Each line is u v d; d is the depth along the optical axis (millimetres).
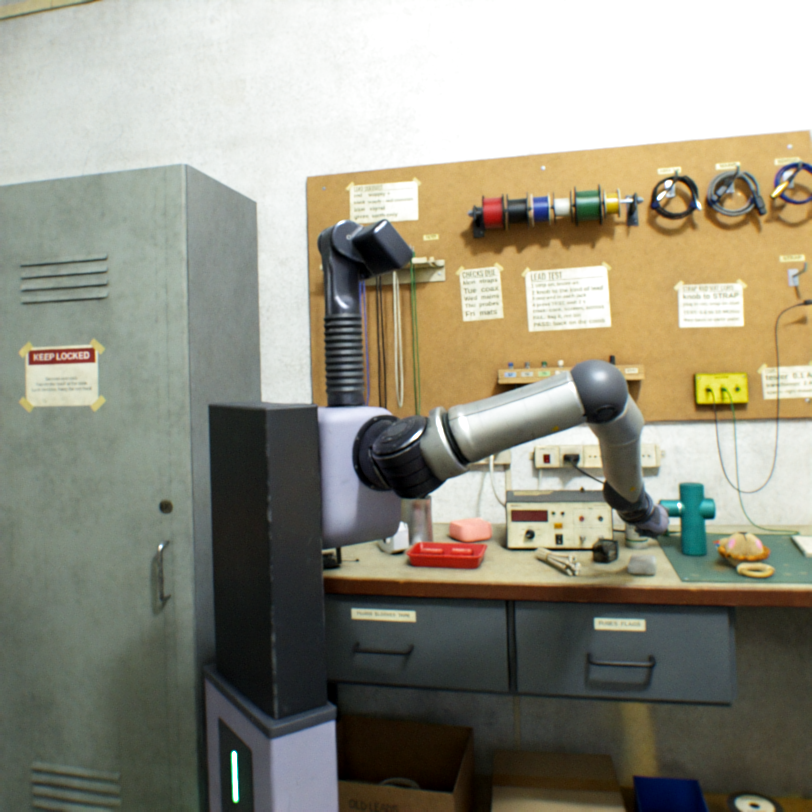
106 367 1693
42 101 2315
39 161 2306
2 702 1724
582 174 1884
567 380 1017
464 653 1405
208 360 1751
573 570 1420
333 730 1029
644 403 1822
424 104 2011
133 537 1657
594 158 1878
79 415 1705
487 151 1964
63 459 1710
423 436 1047
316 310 2040
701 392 1768
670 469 1816
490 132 1964
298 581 1030
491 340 1921
